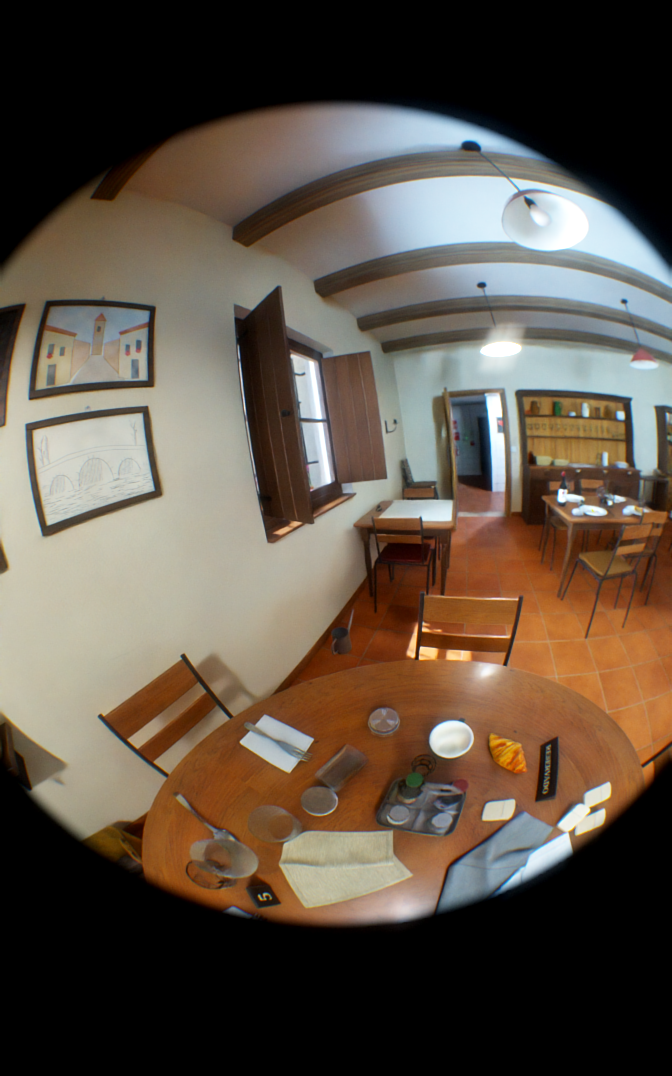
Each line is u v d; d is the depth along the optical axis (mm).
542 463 2856
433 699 485
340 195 518
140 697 422
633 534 776
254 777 314
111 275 348
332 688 580
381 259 1223
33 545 336
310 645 1559
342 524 1977
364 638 1704
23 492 306
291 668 1364
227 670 945
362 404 1864
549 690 371
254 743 403
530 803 123
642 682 404
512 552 2470
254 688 1076
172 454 773
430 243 990
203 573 896
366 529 2025
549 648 1106
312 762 361
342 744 405
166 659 696
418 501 2349
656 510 1781
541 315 1662
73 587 443
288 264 1218
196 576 866
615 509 1240
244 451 1090
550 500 1794
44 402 326
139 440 646
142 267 440
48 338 257
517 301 1452
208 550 923
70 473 443
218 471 966
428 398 3682
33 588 318
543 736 263
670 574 867
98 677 443
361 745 397
